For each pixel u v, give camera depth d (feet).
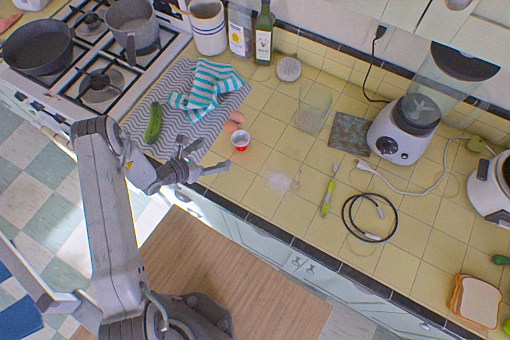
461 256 2.691
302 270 4.275
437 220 2.826
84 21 3.922
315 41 3.249
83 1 4.135
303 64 3.607
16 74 3.613
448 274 2.631
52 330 5.174
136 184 2.042
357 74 3.347
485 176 2.606
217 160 3.109
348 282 3.367
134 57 3.139
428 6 1.486
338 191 2.957
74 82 3.588
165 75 3.564
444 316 2.497
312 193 2.951
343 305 5.284
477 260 2.674
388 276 2.634
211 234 2.714
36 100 3.509
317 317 2.431
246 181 3.012
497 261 2.593
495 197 2.543
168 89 3.480
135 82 3.563
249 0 3.309
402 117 2.658
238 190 2.975
